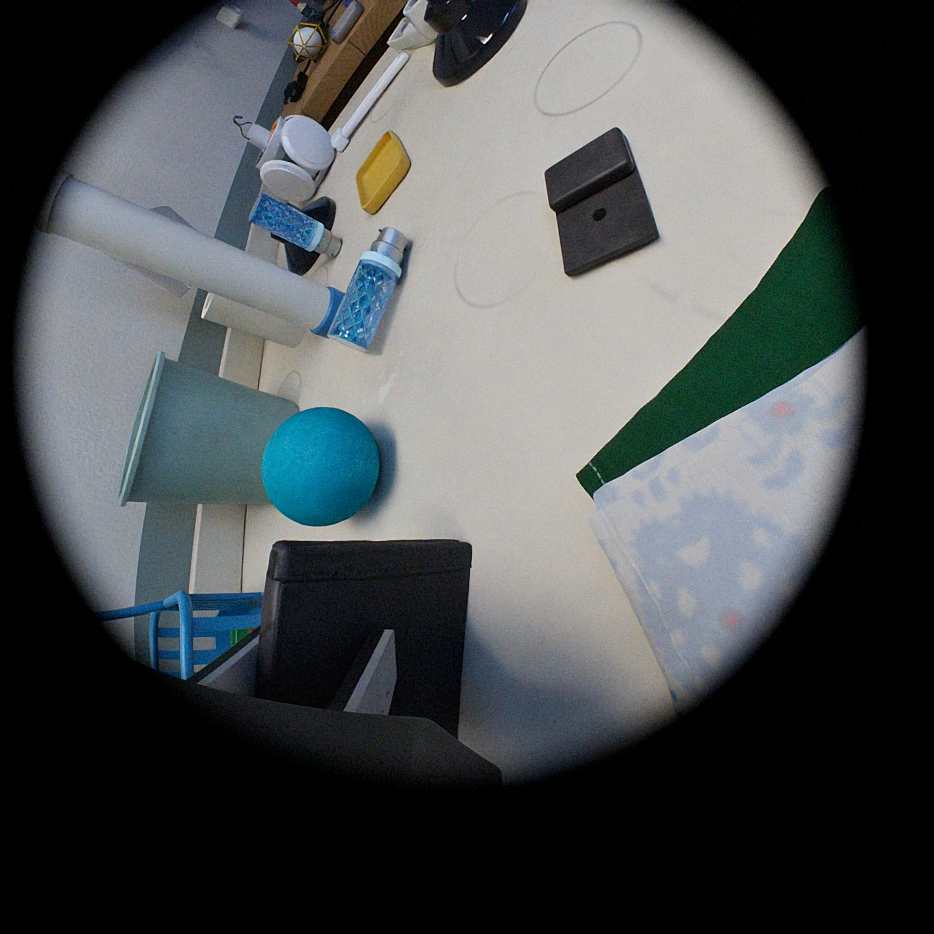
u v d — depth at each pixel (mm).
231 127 713
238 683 98
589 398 152
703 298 129
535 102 232
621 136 157
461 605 160
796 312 97
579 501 142
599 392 149
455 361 218
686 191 143
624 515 116
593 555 132
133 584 302
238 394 316
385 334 284
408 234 302
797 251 100
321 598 119
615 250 153
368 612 129
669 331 135
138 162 515
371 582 133
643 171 161
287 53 1068
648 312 143
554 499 150
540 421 165
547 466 157
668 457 111
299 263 456
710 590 91
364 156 441
